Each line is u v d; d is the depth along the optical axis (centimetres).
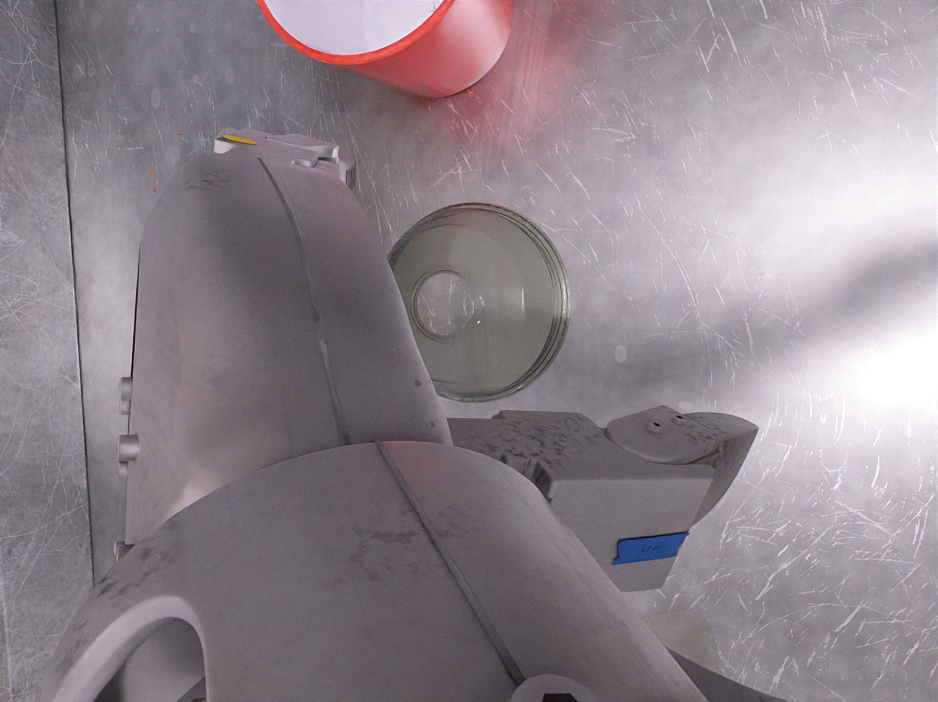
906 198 24.8
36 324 37.6
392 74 24.9
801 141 25.8
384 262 9.7
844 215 25.5
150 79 36.7
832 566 26.8
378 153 32.2
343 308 8.2
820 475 26.6
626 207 28.4
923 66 24.2
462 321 31.5
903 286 25.1
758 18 26.0
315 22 26.8
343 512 5.1
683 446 11.8
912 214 24.8
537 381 30.4
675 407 28.4
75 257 39.8
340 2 28.7
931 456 25.2
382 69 24.0
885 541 26.0
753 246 26.8
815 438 26.6
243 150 13.3
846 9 24.9
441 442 7.7
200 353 7.2
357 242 9.5
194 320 7.4
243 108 34.7
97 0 37.5
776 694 27.9
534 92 29.3
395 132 31.8
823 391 26.3
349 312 8.2
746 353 27.2
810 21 25.4
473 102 30.3
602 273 29.0
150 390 7.5
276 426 6.7
